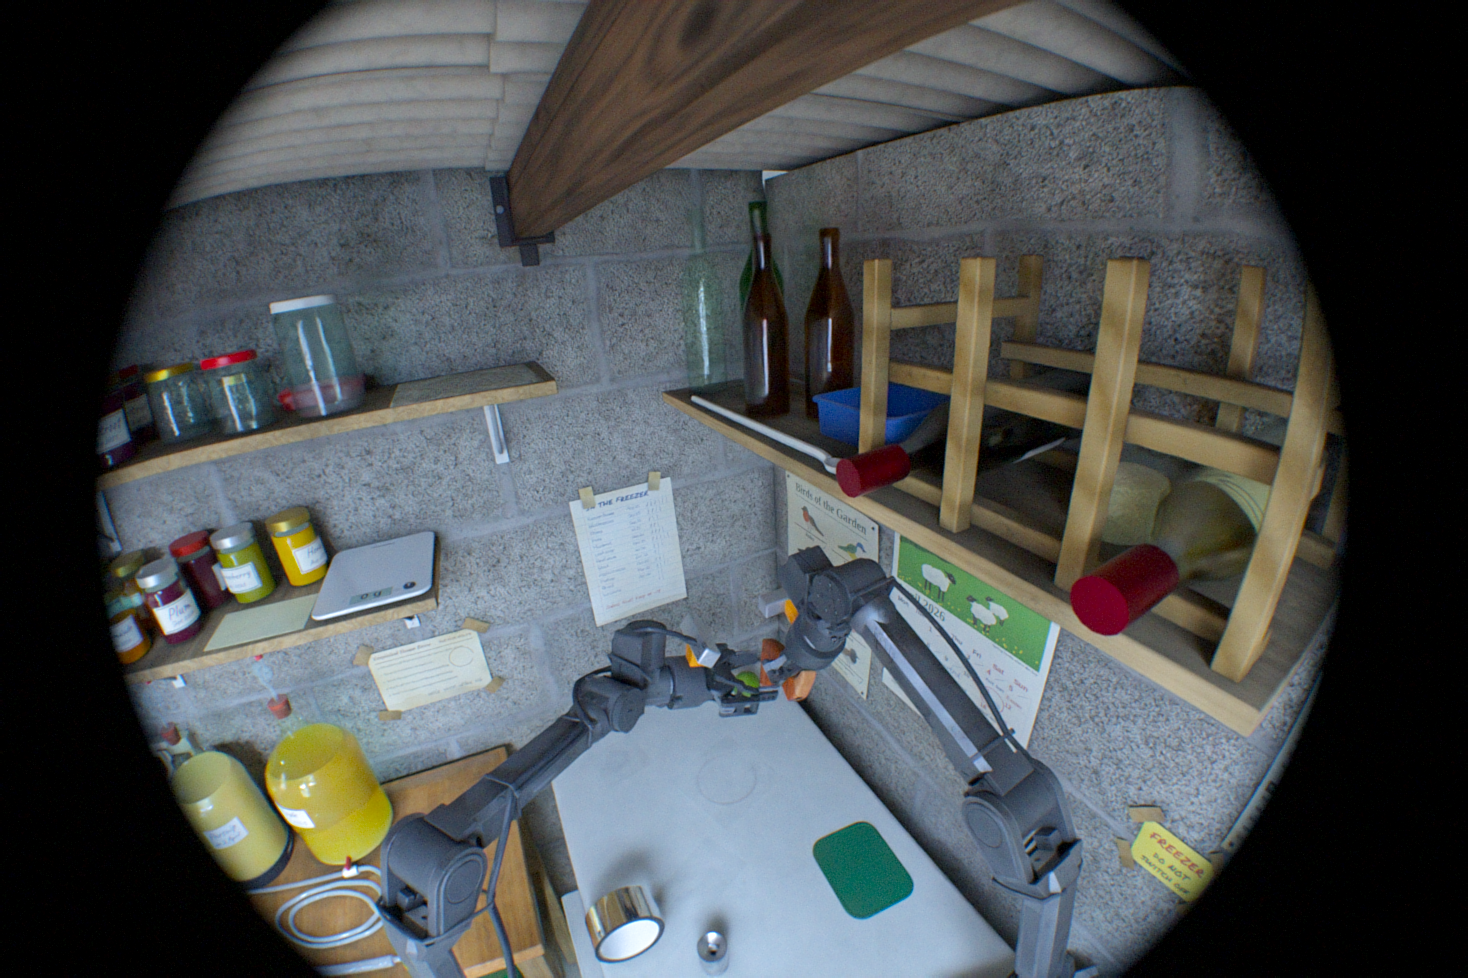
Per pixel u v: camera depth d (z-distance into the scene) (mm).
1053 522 439
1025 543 394
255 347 748
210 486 774
